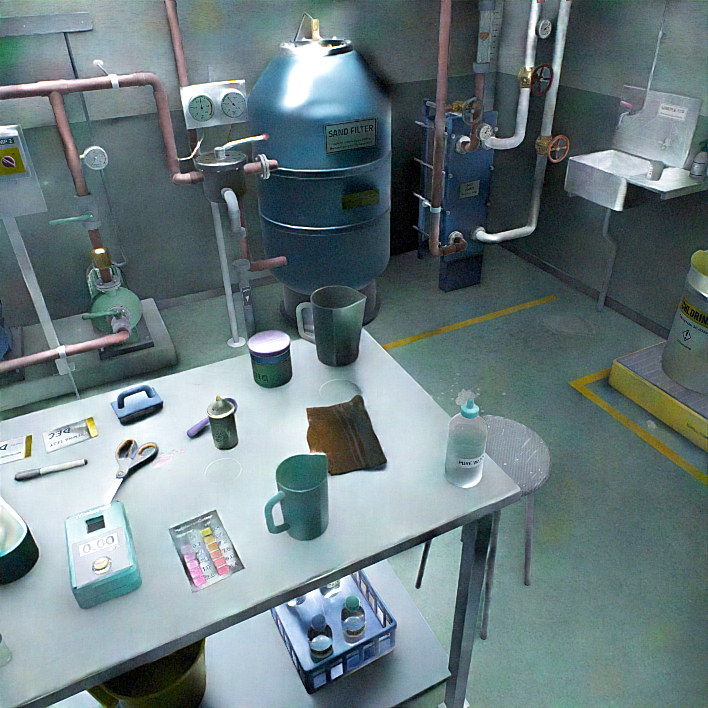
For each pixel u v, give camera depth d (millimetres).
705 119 2645
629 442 2501
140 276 3412
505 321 3343
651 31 2765
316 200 2815
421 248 4011
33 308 3238
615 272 3331
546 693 1668
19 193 2363
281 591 971
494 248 4165
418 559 2048
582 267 3547
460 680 1532
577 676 1704
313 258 2984
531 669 1724
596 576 1973
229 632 1655
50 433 1310
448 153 3191
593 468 2382
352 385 1426
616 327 3257
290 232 2940
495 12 2758
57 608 954
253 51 3087
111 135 2990
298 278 3074
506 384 2858
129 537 1003
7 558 970
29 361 2514
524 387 2835
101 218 3163
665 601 1891
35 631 922
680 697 1649
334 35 3225
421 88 3601
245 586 978
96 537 1001
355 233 2947
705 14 2527
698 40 2582
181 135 3135
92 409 1378
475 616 1389
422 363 3024
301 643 1616
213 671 1565
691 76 2651
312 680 1474
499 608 1887
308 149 2685
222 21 2956
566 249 3627
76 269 3236
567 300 3522
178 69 2895
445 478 1166
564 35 2964
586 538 2101
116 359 2921
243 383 1446
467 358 3050
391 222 3983
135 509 1122
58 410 1378
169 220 3327
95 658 884
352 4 3187
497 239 3440
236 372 1485
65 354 2562
